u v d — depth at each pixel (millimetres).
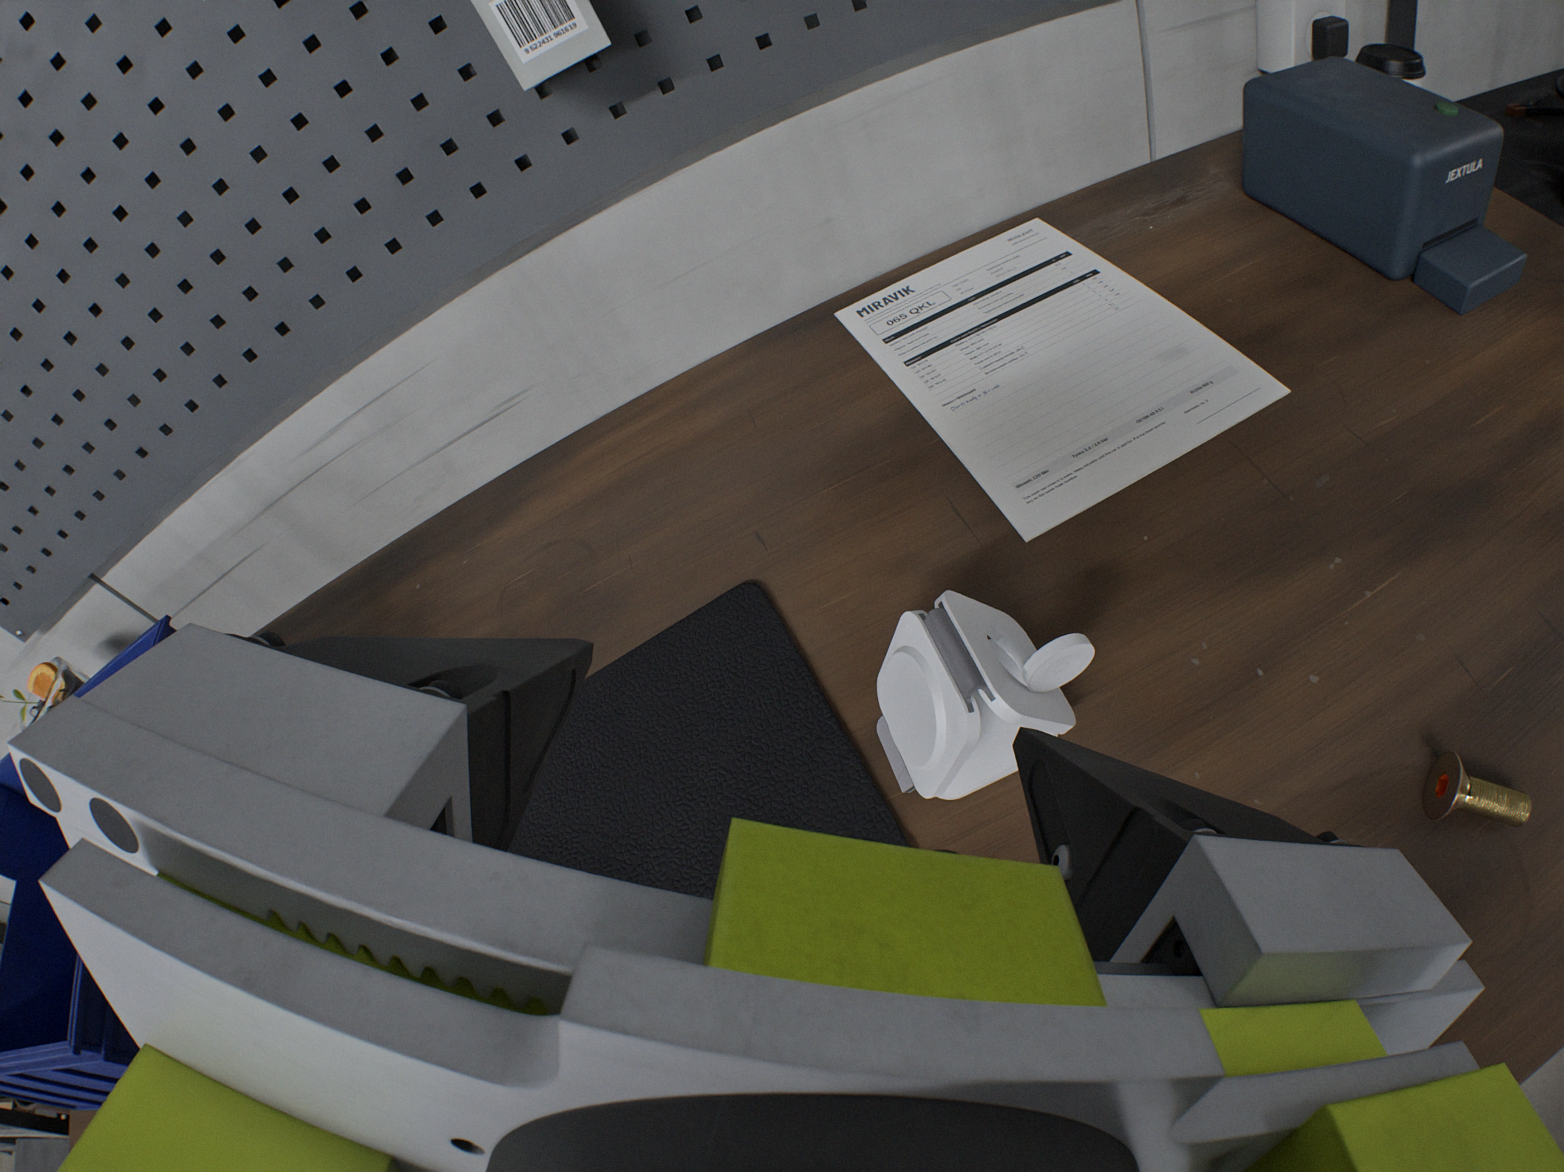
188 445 486
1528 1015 168
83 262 352
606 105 427
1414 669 270
